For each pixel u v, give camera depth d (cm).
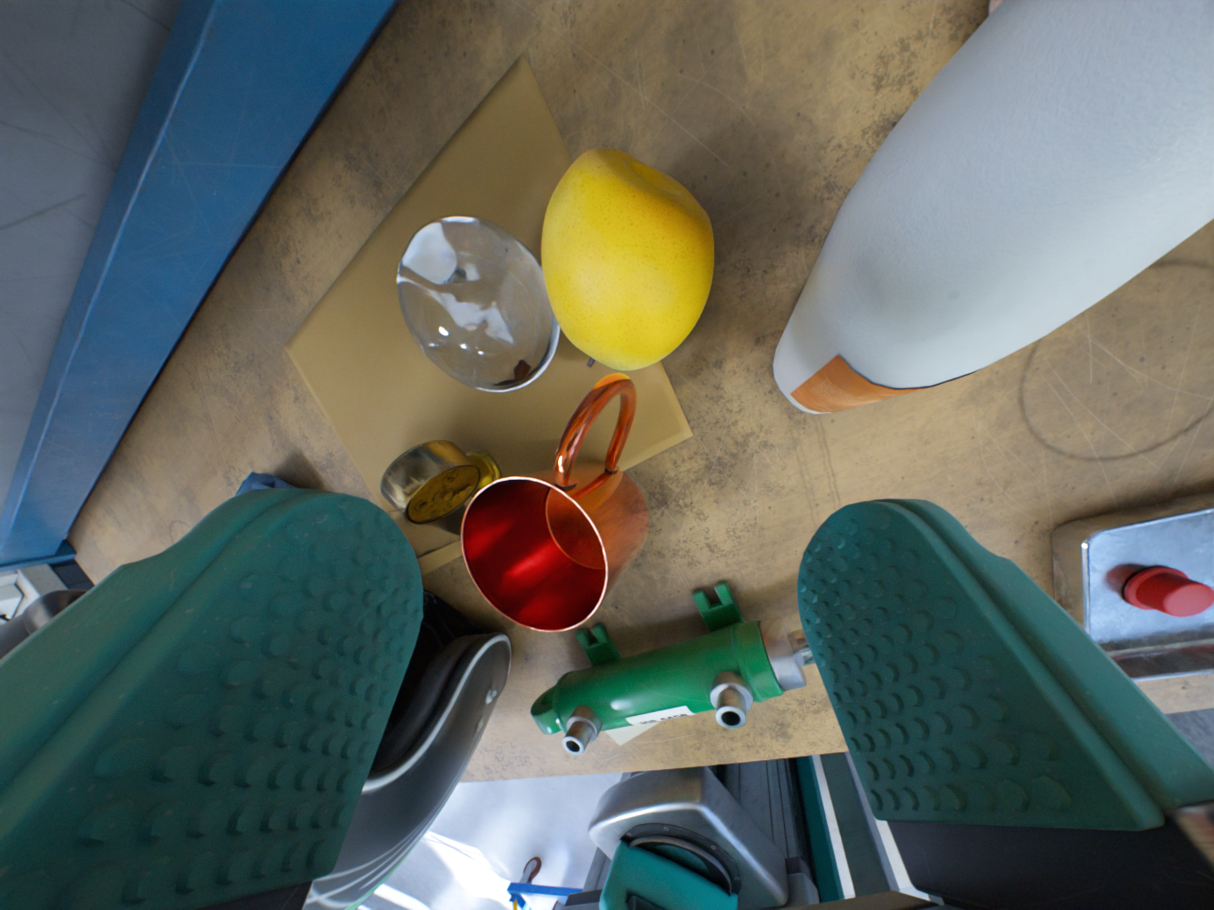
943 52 13.8
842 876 61.0
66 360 26.0
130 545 47.2
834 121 15.4
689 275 13.6
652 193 11.9
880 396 10.3
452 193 20.7
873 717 5.6
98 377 28.3
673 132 17.0
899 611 5.1
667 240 12.5
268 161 20.3
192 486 38.2
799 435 20.2
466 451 26.6
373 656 5.5
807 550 7.5
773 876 32.2
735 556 23.6
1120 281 5.7
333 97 21.6
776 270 17.9
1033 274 5.1
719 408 20.9
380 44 19.0
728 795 34.0
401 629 6.2
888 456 19.3
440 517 24.7
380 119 20.4
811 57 14.8
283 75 17.3
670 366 20.8
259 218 24.8
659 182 13.8
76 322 24.1
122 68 16.9
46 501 39.5
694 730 29.7
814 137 15.7
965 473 18.5
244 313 28.1
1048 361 16.1
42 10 14.5
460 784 207.3
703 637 22.6
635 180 11.9
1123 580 17.8
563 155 18.6
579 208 12.1
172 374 33.0
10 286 22.9
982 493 18.6
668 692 21.4
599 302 13.7
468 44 18.0
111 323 24.8
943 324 6.5
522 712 35.0
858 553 5.9
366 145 21.1
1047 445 17.1
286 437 31.4
